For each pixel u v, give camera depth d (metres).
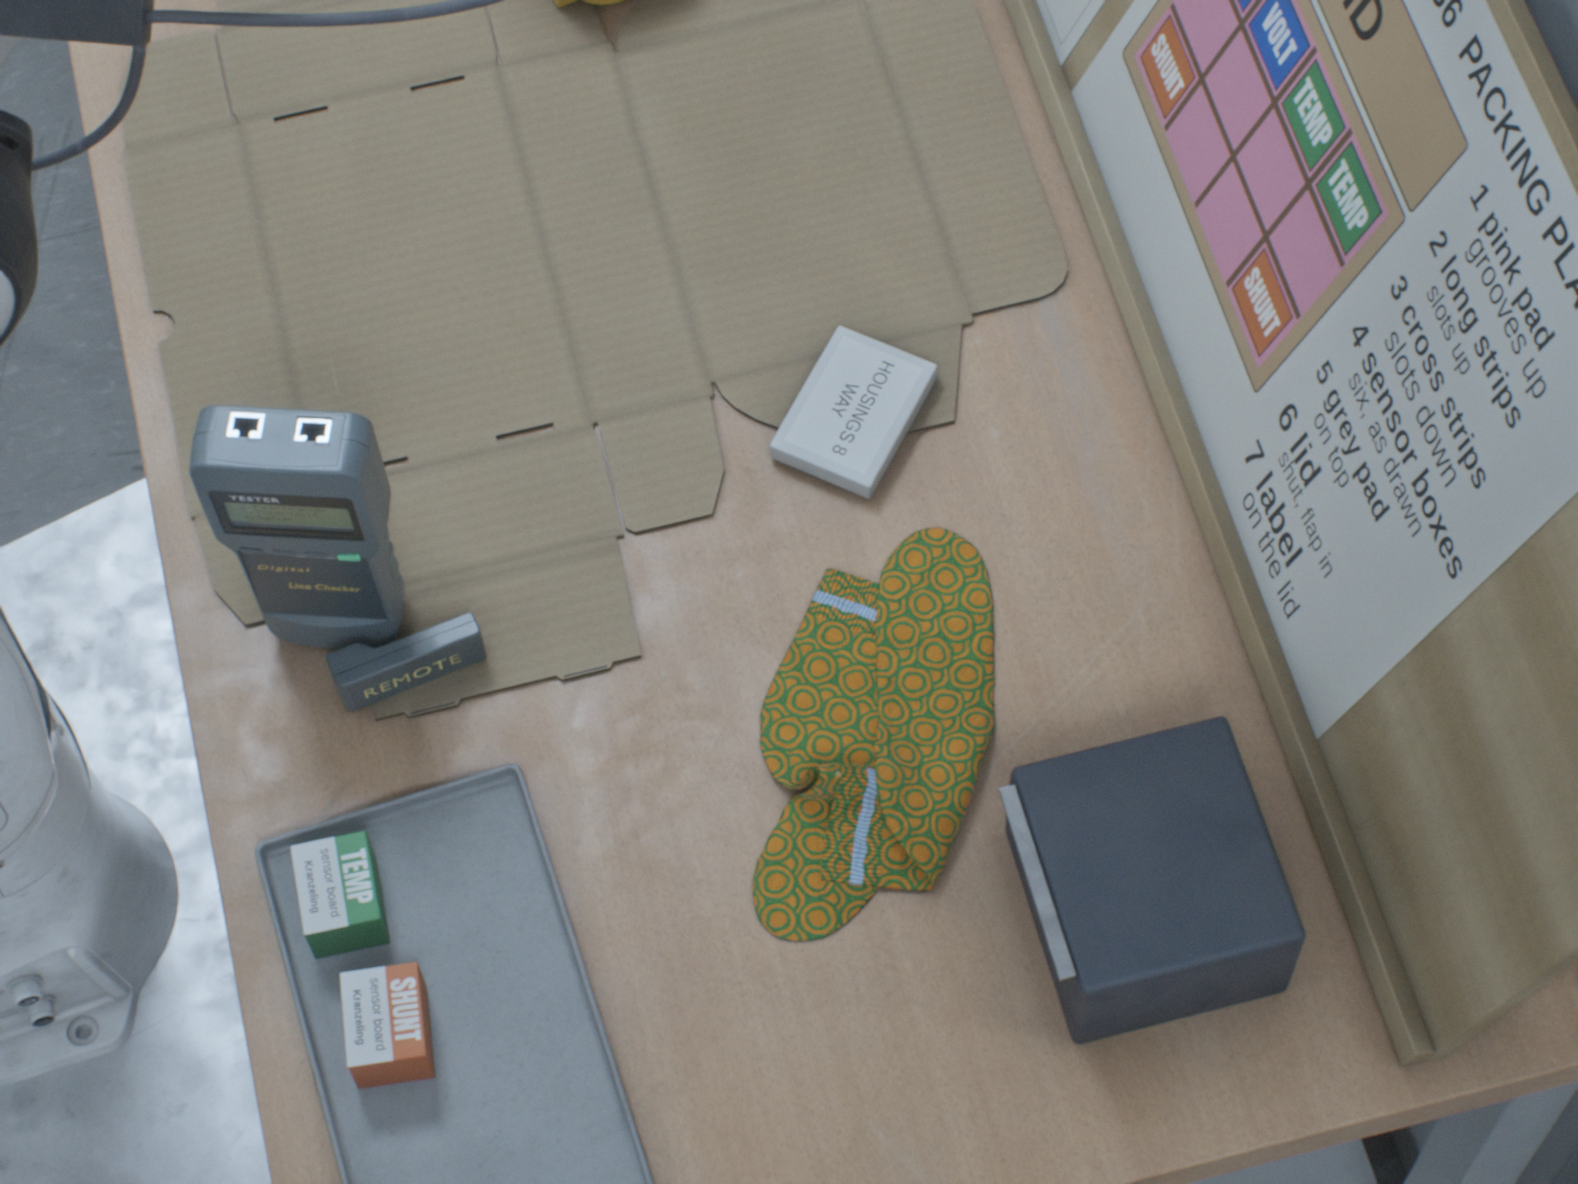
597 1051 1.439
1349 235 1.463
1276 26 1.513
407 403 1.618
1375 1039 1.432
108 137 1.713
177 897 1.614
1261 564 1.534
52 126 2.791
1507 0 1.357
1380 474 1.444
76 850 1.488
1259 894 1.389
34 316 2.690
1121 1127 1.415
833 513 1.580
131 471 2.609
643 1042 1.444
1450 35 1.391
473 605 1.557
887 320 1.633
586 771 1.513
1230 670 1.528
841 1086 1.430
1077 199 1.670
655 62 1.722
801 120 1.699
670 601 1.558
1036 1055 1.434
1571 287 1.320
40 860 1.460
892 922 1.469
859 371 1.601
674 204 1.674
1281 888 1.390
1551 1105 1.599
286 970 1.455
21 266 1.026
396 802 1.496
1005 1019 1.443
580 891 1.482
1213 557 1.553
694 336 1.632
